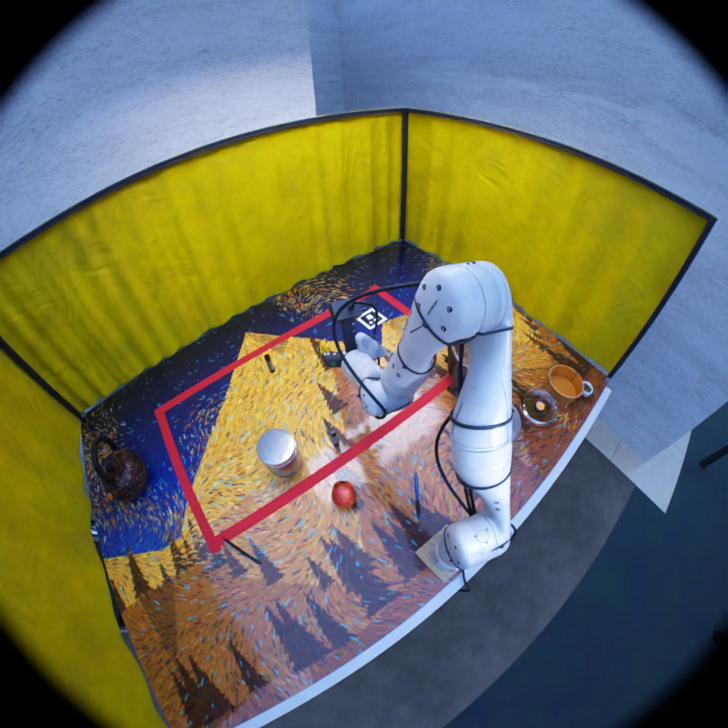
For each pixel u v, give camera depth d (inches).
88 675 12.72
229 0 20.63
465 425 15.46
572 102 38.05
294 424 38.85
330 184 47.83
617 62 27.17
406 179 55.29
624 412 63.56
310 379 43.28
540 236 41.10
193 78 25.88
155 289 39.02
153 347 44.28
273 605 24.88
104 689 12.92
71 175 23.55
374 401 23.32
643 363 54.04
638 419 60.29
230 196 38.39
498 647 41.16
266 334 49.21
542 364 43.65
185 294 43.45
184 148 31.96
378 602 25.31
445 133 42.83
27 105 15.21
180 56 22.80
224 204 38.83
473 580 51.01
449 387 41.11
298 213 47.70
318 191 47.01
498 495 16.44
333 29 62.25
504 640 41.93
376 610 24.77
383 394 23.70
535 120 46.37
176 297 42.27
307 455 36.14
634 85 27.64
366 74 69.71
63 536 21.79
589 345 42.76
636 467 61.61
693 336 40.99
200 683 18.31
